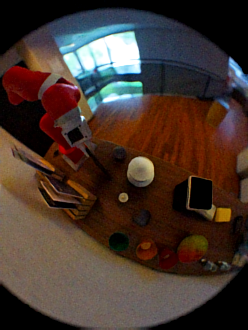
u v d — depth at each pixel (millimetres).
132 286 120
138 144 1496
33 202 302
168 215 302
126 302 58
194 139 1272
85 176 455
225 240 137
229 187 769
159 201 333
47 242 169
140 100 2000
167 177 359
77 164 480
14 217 145
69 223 360
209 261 125
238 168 713
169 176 358
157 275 180
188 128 1382
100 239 325
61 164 531
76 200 321
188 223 263
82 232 349
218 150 1050
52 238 200
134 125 1679
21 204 222
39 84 108
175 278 146
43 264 92
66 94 146
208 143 1163
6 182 228
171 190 335
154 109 1757
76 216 310
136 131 1610
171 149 1323
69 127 207
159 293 82
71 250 200
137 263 255
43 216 273
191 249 146
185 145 1282
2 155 349
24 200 258
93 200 387
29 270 51
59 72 802
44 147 1624
